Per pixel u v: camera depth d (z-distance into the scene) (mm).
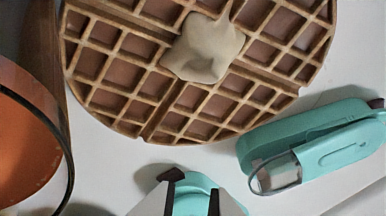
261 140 346
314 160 339
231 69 291
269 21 276
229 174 396
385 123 351
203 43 257
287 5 263
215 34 261
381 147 408
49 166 158
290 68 304
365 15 302
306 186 430
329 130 343
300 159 334
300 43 292
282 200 440
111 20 252
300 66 298
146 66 276
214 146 367
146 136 322
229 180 402
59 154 155
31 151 152
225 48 264
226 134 336
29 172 158
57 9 260
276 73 299
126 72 284
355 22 304
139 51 274
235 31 271
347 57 325
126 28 256
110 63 270
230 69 290
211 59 259
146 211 105
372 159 418
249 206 437
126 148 351
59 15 246
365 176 436
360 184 444
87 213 400
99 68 275
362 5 296
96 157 352
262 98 320
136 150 354
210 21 262
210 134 333
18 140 147
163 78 292
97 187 377
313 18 273
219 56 261
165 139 330
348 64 330
